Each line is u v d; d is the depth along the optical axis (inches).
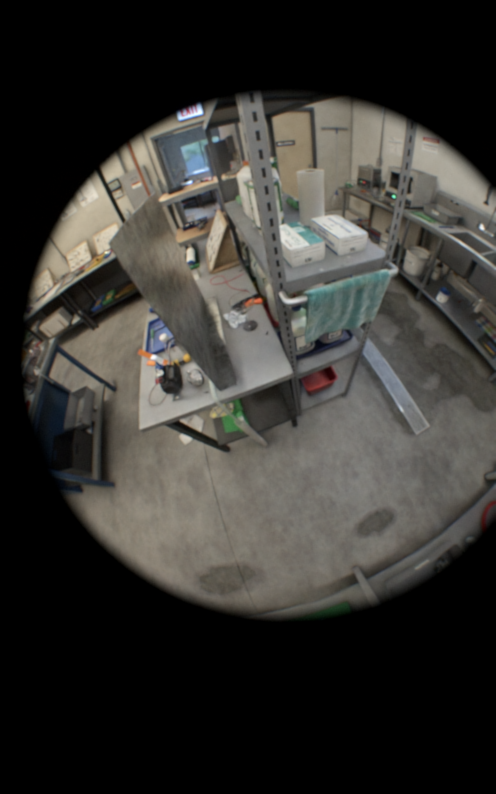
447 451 49.61
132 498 49.67
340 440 56.91
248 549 41.76
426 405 58.88
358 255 25.08
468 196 52.28
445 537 31.41
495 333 61.66
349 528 42.86
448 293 69.72
